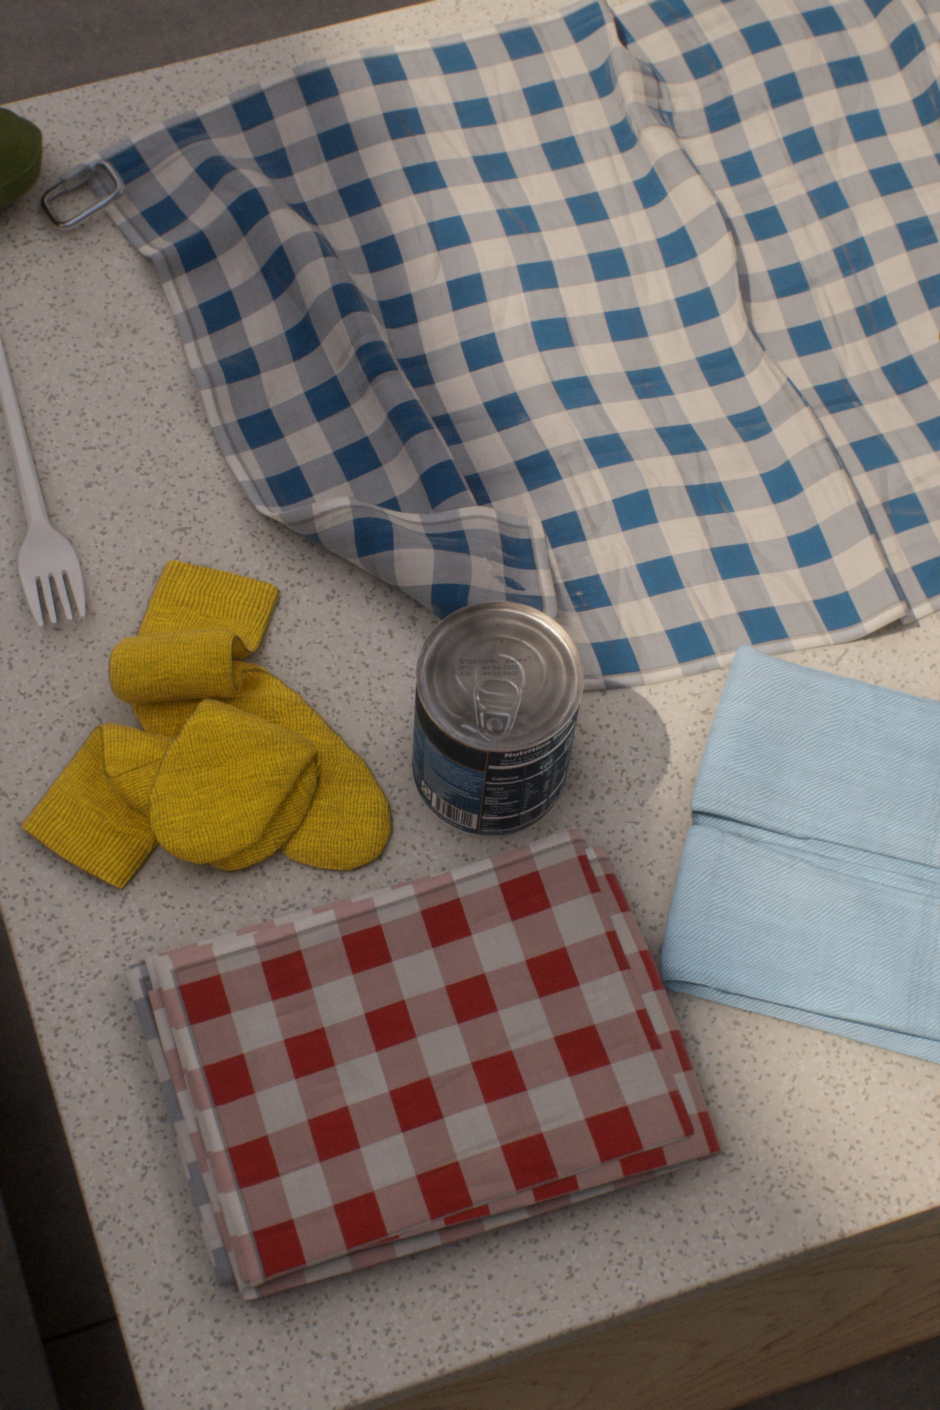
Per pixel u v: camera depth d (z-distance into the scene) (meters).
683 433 1.500
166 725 1.391
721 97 1.616
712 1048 1.328
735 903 1.351
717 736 1.392
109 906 1.353
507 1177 1.259
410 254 1.552
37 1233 2.177
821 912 1.354
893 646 1.441
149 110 1.597
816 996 1.325
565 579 1.451
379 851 1.368
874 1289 1.979
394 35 1.632
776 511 1.477
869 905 1.357
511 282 1.545
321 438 1.489
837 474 1.467
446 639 1.308
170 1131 1.298
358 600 1.442
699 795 1.378
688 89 1.617
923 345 1.535
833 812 1.384
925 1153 1.306
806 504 1.472
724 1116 1.312
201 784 1.350
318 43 1.627
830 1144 1.307
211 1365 1.245
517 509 1.472
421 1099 1.278
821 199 1.582
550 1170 1.261
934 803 1.387
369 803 1.376
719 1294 1.973
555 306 1.536
